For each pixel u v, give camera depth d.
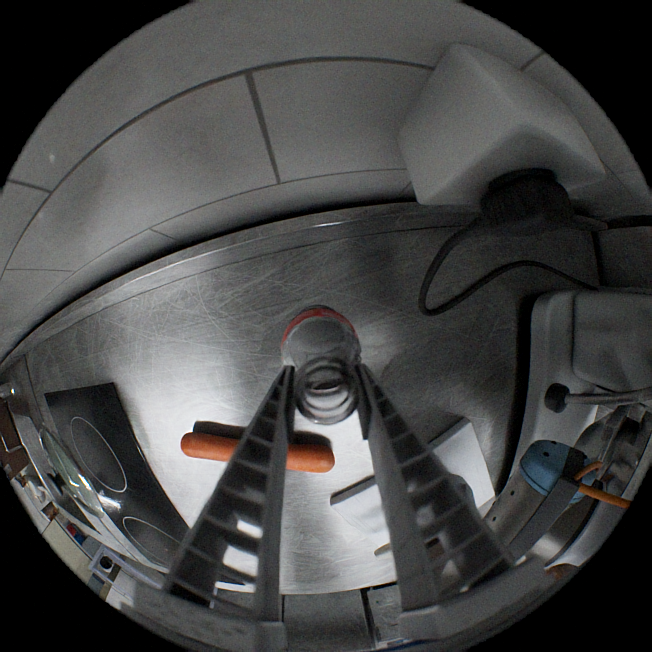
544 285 0.266
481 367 0.271
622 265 0.197
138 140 0.055
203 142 0.077
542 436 0.240
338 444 0.271
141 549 0.290
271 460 0.058
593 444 0.155
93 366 0.244
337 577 0.313
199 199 0.131
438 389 0.271
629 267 0.174
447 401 0.273
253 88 0.054
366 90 0.064
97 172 0.056
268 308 0.251
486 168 0.064
